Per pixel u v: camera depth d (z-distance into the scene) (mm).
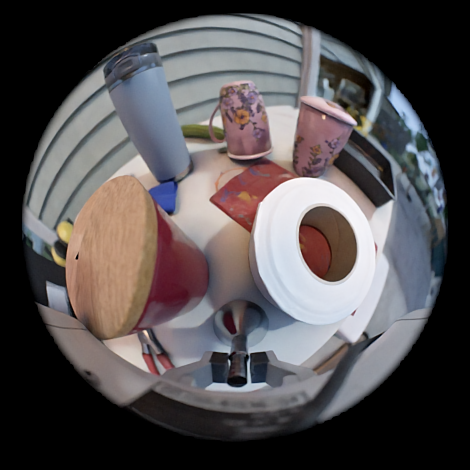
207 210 193
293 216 114
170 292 63
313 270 146
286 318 127
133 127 101
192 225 184
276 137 274
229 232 177
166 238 65
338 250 134
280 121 325
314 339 108
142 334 107
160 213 67
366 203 186
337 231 133
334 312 78
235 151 203
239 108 140
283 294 89
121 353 91
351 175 201
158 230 58
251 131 167
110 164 281
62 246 137
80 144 137
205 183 216
